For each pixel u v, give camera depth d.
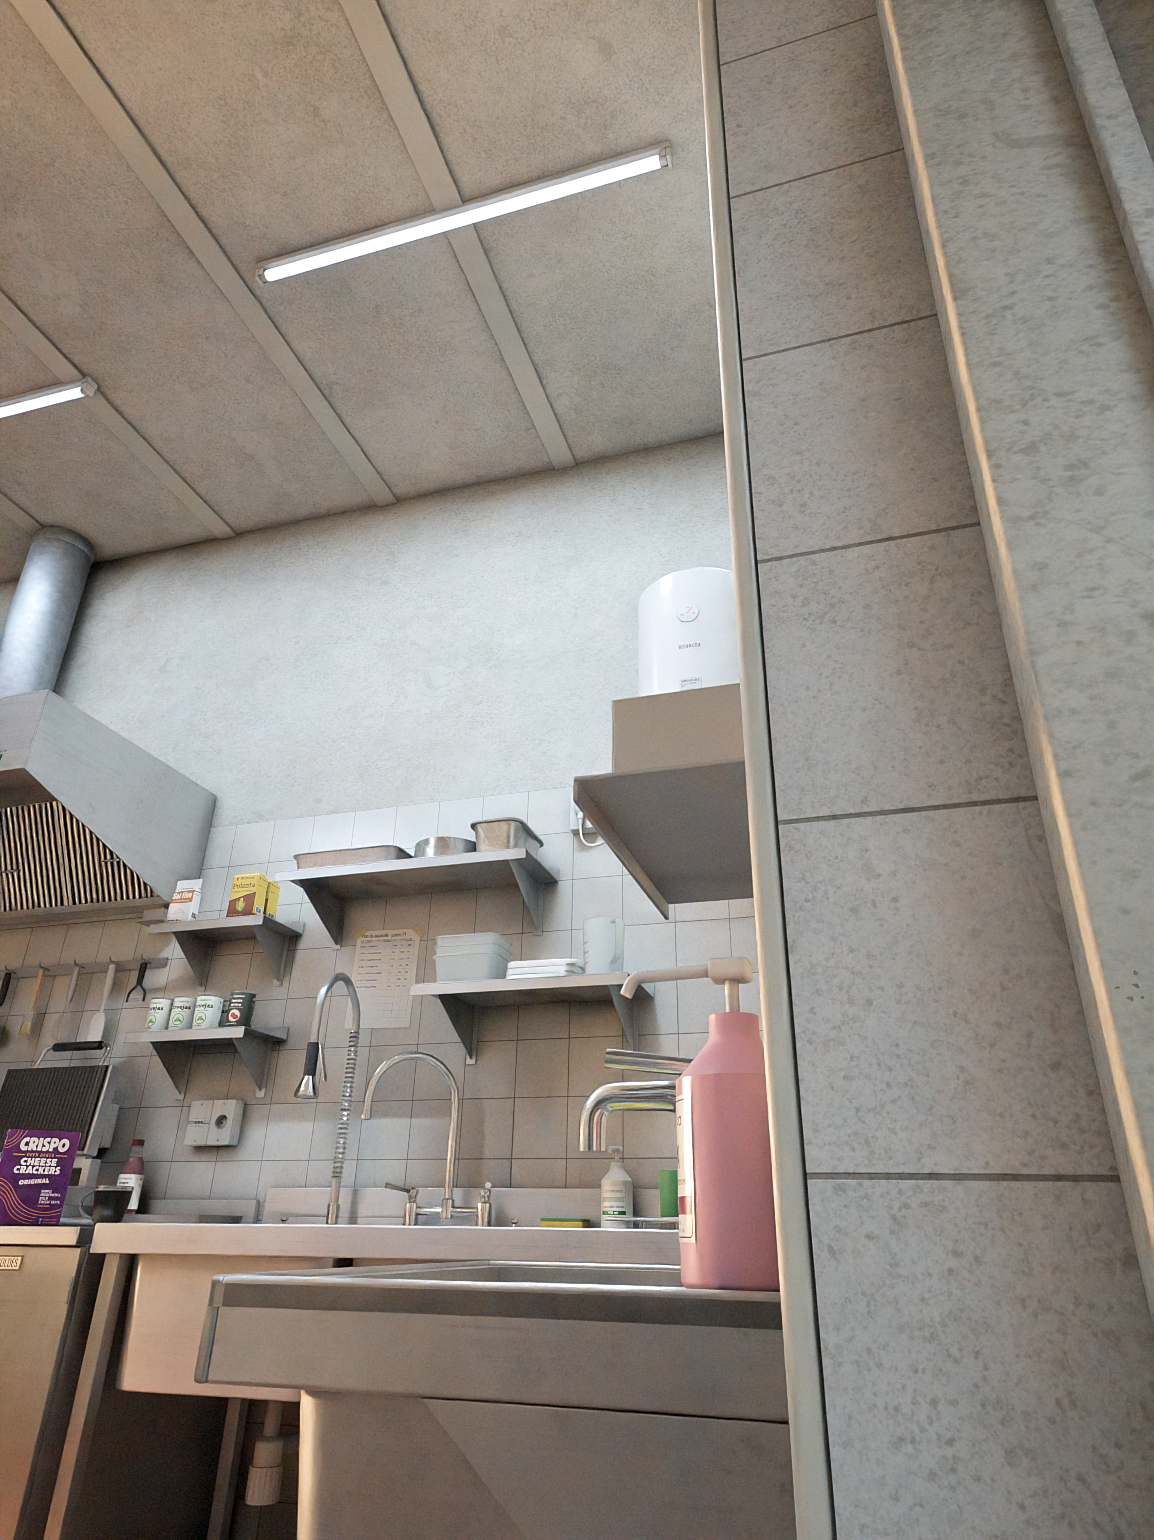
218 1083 2.843
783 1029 0.404
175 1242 2.007
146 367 3.143
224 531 3.853
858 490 0.510
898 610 0.472
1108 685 0.379
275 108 2.416
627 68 2.319
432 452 3.458
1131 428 0.426
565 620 3.200
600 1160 2.428
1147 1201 0.311
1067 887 0.373
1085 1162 0.352
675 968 0.640
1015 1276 0.344
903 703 0.450
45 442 3.453
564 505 3.423
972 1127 0.368
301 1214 2.582
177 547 3.959
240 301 2.900
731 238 0.627
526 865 2.672
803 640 0.481
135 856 2.919
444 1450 0.523
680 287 2.843
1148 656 0.380
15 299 2.926
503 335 2.990
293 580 3.672
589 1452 0.476
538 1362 0.500
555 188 2.536
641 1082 0.745
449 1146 2.478
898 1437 0.335
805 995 0.407
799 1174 0.379
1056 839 0.382
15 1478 1.903
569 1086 2.531
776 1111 0.391
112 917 3.219
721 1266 0.527
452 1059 2.659
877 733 0.448
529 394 3.197
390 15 2.230
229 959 3.018
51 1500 1.939
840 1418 0.342
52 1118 2.779
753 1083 0.565
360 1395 0.545
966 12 0.579
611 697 3.015
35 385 3.221
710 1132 0.559
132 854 2.909
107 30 2.272
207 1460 2.356
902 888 0.414
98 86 2.370
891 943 0.405
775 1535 0.441
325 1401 0.552
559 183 2.548
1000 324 0.472
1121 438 0.425
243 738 3.400
